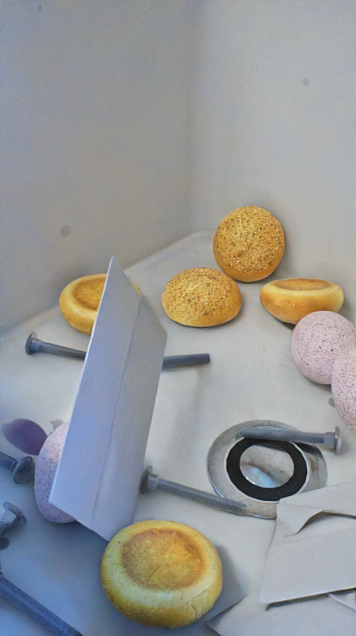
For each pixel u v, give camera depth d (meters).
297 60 0.556
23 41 0.495
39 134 0.541
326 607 0.362
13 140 0.527
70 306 0.589
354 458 0.501
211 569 0.400
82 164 0.584
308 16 0.531
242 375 0.569
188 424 0.529
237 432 0.521
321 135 0.570
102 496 0.422
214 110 0.649
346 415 0.493
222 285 0.613
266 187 0.645
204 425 0.528
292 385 0.559
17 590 0.414
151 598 0.381
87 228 0.622
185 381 0.565
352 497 0.434
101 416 0.431
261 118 0.613
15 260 0.582
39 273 0.607
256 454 0.502
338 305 0.591
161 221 0.686
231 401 0.547
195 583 0.391
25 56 0.502
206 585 0.392
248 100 0.616
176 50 0.598
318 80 0.549
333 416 0.533
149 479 0.471
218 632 0.388
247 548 0.447
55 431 0.462
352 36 0.509
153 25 0.569
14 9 0.480
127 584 0.387
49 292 0.625
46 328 0.621
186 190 0.691
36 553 0.447
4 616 0.415
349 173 0.564
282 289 0.589
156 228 0.686
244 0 0.572
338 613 0.350
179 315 0.605
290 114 0.586
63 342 0.606
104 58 0.550
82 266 0.639
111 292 0.459
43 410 0.544
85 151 0.580
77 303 0.588
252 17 0.573
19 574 0.436
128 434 0.463
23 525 0.463
